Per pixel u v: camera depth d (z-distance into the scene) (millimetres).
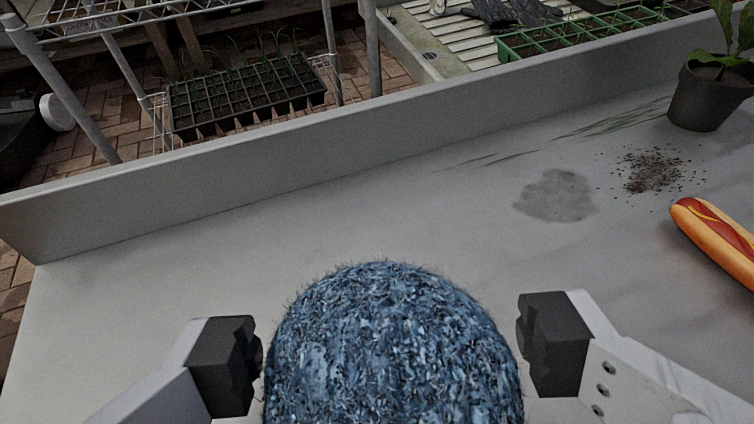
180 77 2478
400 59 1042
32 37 668
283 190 538
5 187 1912
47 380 391
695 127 563
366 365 85
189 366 83
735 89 503
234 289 446
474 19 1177
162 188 471
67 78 2603
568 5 1196
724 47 650
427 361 83
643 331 384
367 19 838
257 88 1045
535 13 1122
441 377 82
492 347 87
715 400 64
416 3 1271
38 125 2031
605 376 78
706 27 602
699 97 533
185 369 82
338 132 502
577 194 506
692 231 429
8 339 1369
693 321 387
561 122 605
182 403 83
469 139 593
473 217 492
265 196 535
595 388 81
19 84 2590
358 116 496
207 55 2692
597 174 527
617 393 77
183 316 428
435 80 848
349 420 82
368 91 2262
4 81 2637
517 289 422
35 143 1992
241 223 512
